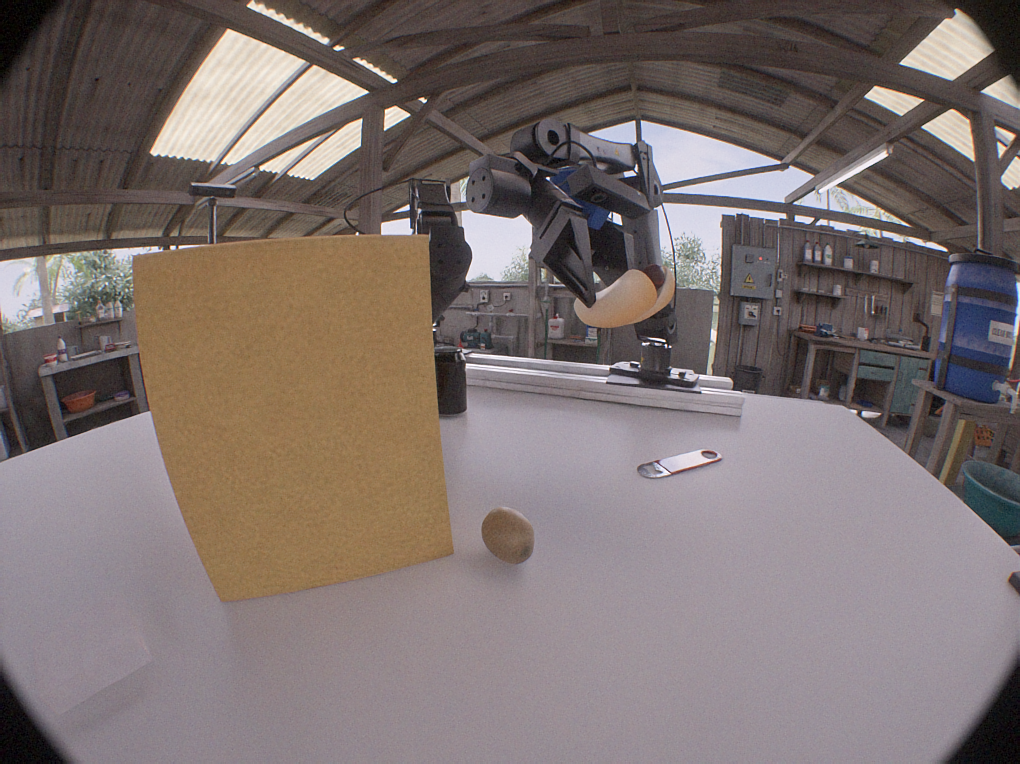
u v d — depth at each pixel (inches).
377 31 65.23
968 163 43.23
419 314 9.97
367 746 4.89
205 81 55.21
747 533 11.69
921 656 4.14
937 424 81.96
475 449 20.10
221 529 7.79
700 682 6.24
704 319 142.88
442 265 16.66
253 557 8.34
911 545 8.25
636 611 8.94
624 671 6.99
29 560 5.52
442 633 8.37
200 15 23.61
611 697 6.30
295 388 8.50
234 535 8.00
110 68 32.48
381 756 4.72
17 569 4.82
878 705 3.66
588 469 17.76
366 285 9.09
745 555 10.53
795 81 67.00
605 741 5.18
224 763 3.45
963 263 23.63
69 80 26.72
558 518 13.84
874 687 4.17
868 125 61.59
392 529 10.46
